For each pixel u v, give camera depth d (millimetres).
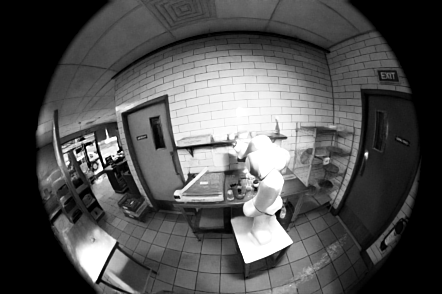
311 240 1016
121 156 2687
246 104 1289
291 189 1075
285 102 1266
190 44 993
